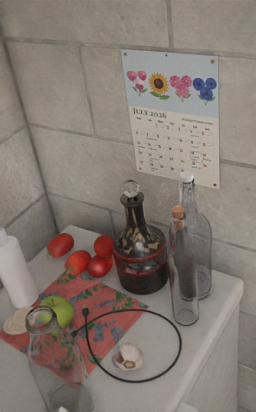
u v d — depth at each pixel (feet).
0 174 3.917
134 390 2.864
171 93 3.066
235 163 3.132
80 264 3.631
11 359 3.165
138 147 3.498
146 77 3.099
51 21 3.266
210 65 2.803
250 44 2.608
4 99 3.767
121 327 3.259
